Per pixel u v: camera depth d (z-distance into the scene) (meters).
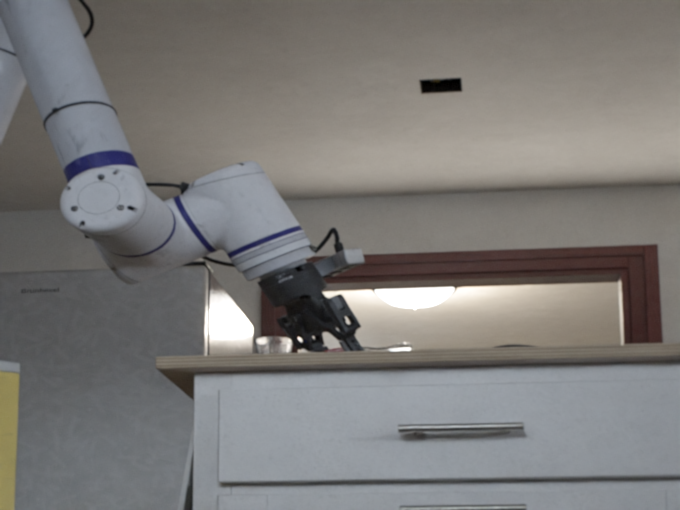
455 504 1.853
